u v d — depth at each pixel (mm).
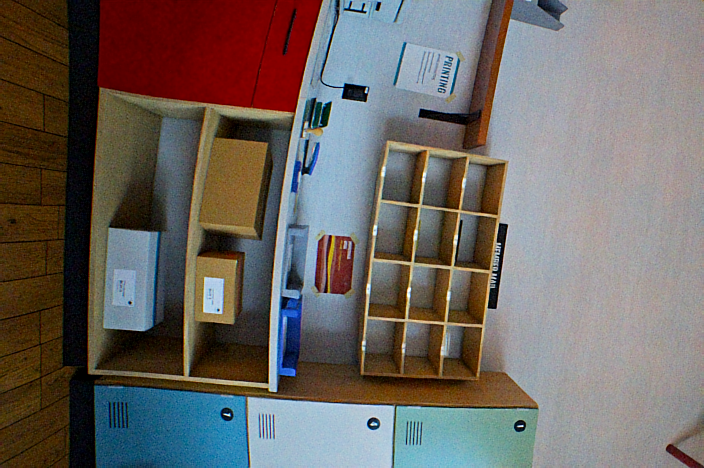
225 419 1702
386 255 2286
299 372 2113
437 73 2365
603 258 2920
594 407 3039
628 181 2914
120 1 1302
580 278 2877
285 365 1930
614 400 3092
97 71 1348
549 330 2842
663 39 2869
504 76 2515
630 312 3048
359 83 2209
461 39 2385
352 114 2221
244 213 1693
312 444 1881
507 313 2723
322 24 1608
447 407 2125
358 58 2183
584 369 2973
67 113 1329
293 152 1652
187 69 1422
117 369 1473
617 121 2828
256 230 1777
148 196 1774
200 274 1652
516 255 2697
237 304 1808
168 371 1582
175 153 1836
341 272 2316
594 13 2663
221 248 2007
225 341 2068
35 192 1244
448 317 2386
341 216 2278
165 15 1358
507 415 2247
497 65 2203
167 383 1609
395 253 2415
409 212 2381
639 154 2918
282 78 1593
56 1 1268
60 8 1280
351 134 2236
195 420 1644
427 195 2441
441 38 2341
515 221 2667
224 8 1440
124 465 1526
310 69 1623
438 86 2379
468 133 2404
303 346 2278
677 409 3310
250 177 1707
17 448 1281
